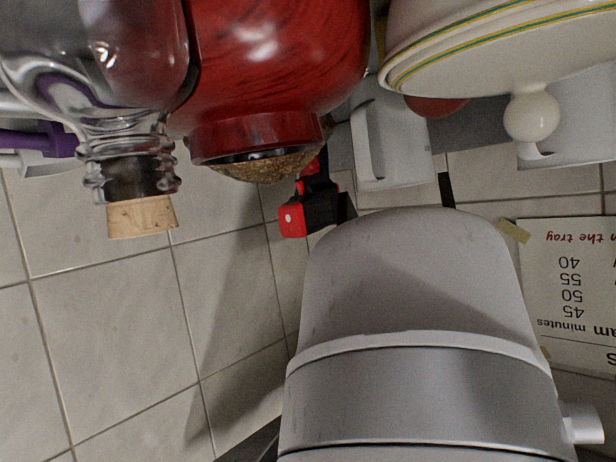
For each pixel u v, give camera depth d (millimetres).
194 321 708
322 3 134
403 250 121
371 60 352
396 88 163
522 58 123
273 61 132
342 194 167
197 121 156
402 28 135
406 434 79
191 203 711
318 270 136
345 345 96
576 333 534
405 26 133
